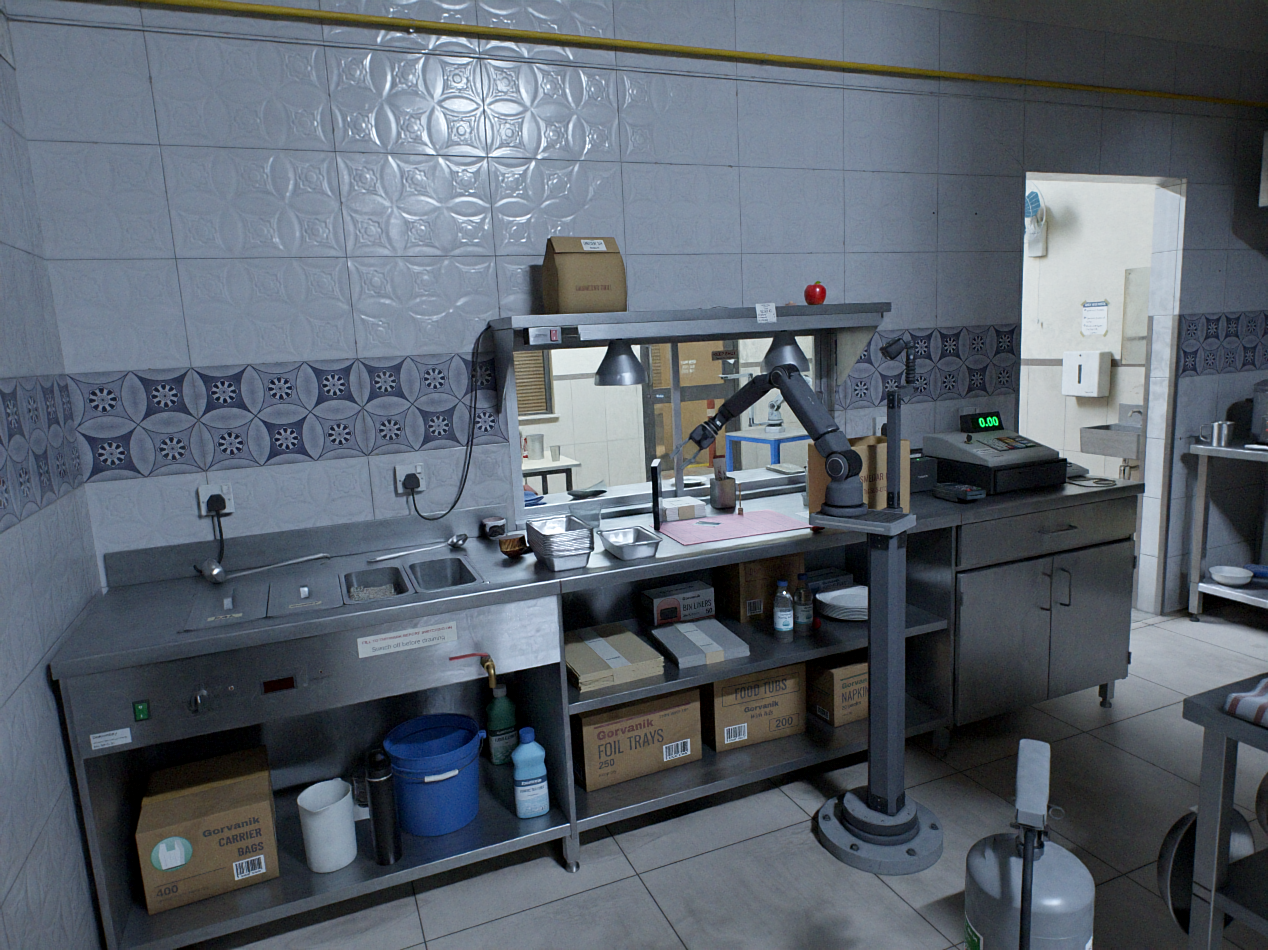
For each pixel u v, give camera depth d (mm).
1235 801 2527
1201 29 3646
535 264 2634
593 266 2475
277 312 2362
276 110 2291
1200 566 3939
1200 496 3898
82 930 1797
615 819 2353
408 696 2651
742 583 2800
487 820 2333
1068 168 3455
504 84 2519
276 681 1914
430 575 2390
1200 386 3977
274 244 2335
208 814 2039
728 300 2920
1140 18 3496
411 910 2224
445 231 2512
